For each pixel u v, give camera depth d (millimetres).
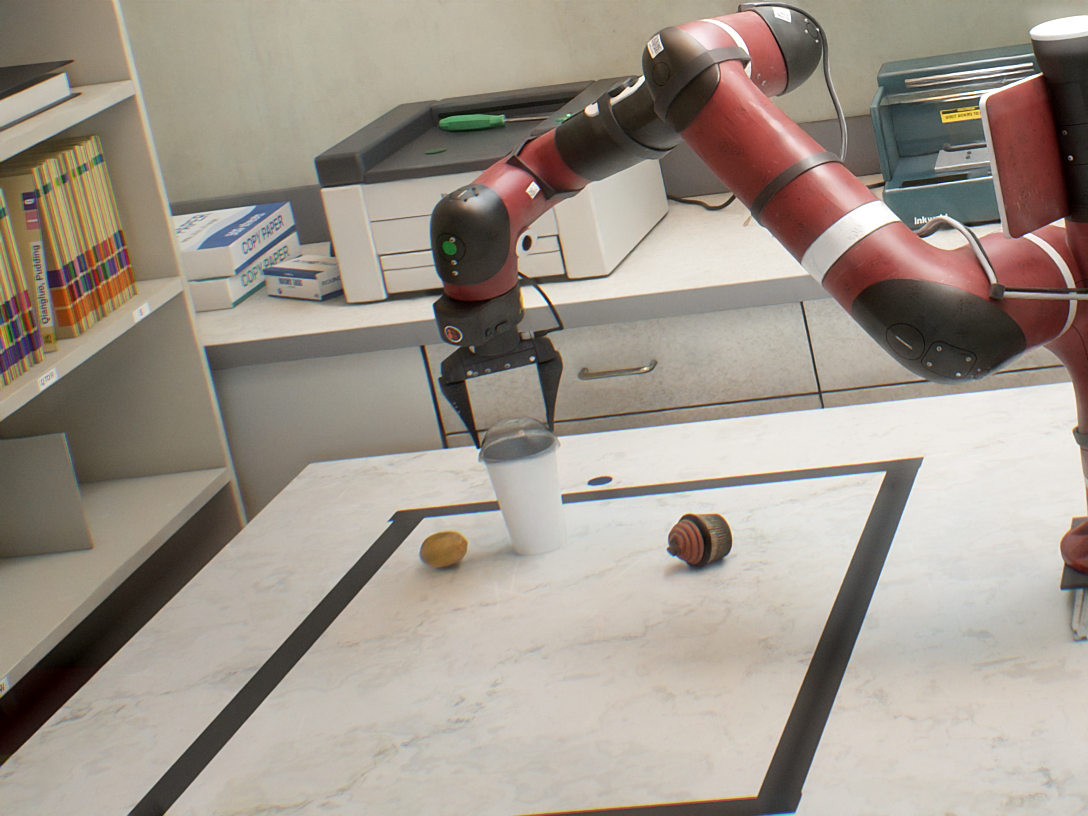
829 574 2979
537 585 3088
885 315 2678
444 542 3181
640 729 2636
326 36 4274
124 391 3743
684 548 3046
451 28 4247
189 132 4335
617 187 3883
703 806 2442
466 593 3098
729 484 3342
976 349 2666
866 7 4160
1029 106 2722
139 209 3684
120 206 3687
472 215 3045
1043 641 2699
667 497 3330
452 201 3057
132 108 3655
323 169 3812
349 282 3843
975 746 2480
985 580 2888
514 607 3028
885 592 2899
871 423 3501
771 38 2895
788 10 2951
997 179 2696
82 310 3455
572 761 2586
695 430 3590
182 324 3712
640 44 4215
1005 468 3242
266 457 3815
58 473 3456
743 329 3688
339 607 3117
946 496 3175
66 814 2646
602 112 3074
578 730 2657
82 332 3439
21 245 3374
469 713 2743
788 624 2850
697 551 3046
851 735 2546
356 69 4279
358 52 4273
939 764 2454
